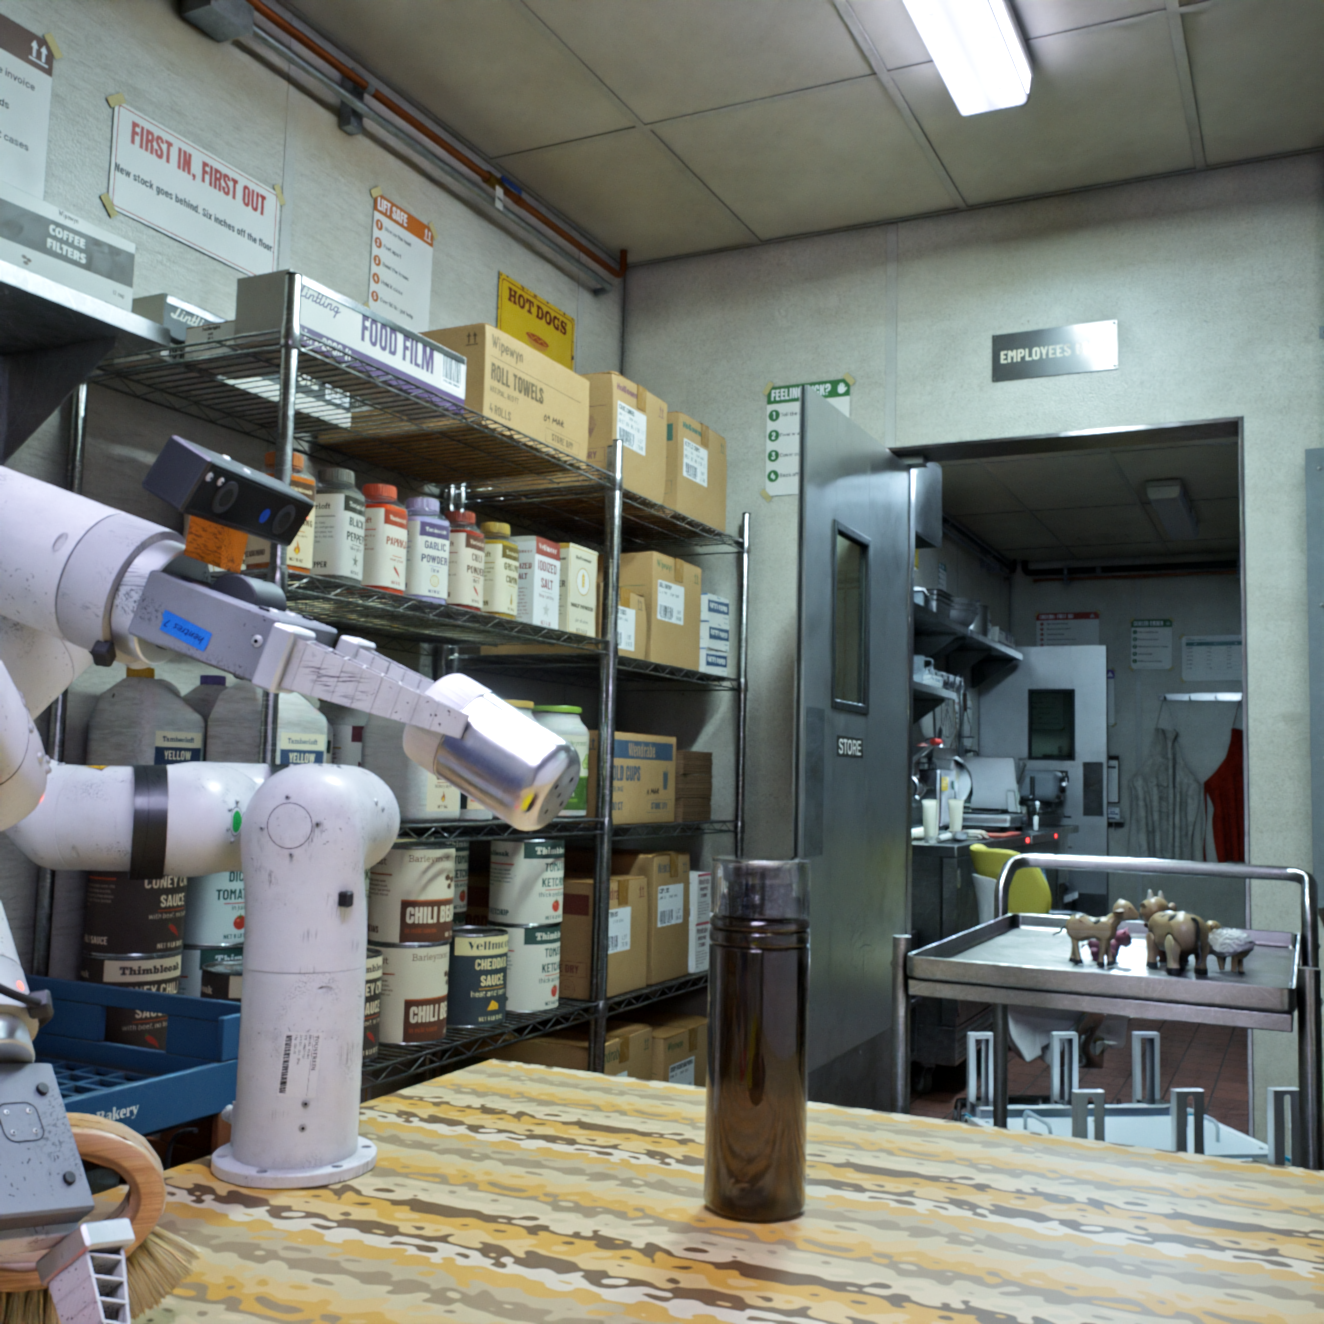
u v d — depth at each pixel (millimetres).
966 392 3579
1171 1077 5123
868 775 3294
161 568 670
